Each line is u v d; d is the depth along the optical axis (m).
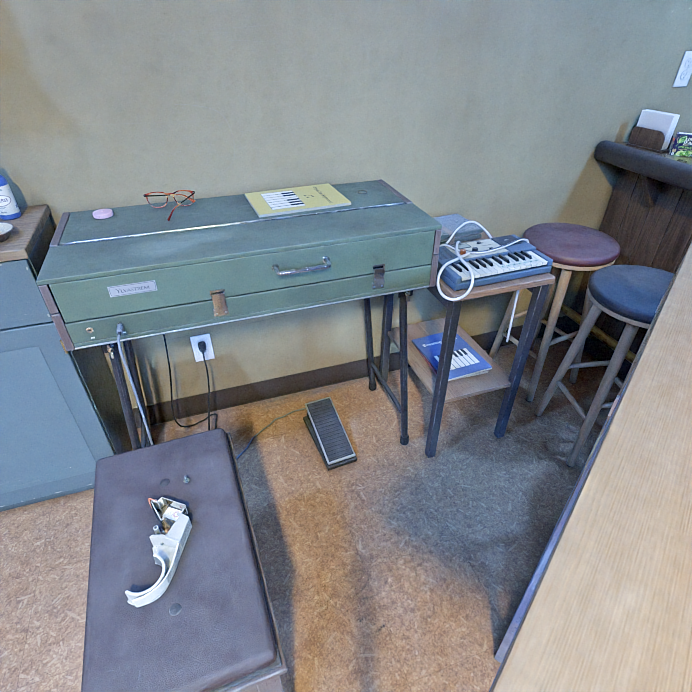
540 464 1.687
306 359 1.921
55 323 1.024
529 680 0.308
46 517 1.508
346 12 1.268
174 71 1.216
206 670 0.715
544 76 1.561
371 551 1.416
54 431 1.358
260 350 1.818
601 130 1.758
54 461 1.418
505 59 1.485
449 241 1.518
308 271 1.115
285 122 1.376
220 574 0.836
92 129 1.229
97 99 1.196
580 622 0.337
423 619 1.260
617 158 1.711
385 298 1.802
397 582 1.340
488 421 1.861
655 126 1.668
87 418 1.371
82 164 1.266
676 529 0.398
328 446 1.678
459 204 1.737
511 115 1.602
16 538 1.448
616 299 1.356
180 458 1.050
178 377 1.763
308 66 1.312
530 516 1.515
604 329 2.121
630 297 1.359
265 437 1.789
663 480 0.439
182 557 0.861
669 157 1.626
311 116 1.390
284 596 1.308
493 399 1.965
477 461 1.697
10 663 1.173
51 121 1.190
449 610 1.279
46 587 1.326
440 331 1.889
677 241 1.719
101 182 1.306
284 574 1.358
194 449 1.071
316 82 1.342
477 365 1.678
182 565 0.849
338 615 1.267
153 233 1.158
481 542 1.441
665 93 1.759
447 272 1.306
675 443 0.476
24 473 1.407
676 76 1.728
